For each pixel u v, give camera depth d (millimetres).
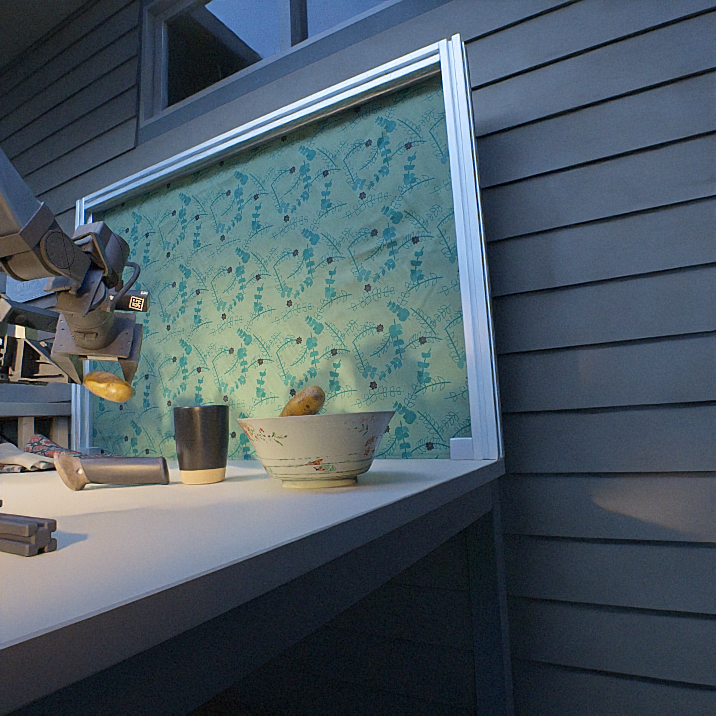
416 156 951
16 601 223
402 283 945
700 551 798
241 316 1139
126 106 1649
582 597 873
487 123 1028
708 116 834
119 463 670
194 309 1217
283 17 1393
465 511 663
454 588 986
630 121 897
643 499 844
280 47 1389
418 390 913
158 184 1304
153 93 1655
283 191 1107
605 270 898
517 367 967
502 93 1021
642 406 859
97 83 1755
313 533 349
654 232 867
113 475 665
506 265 990
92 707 211
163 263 1288
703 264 828
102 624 210
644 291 869
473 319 841
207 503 500
